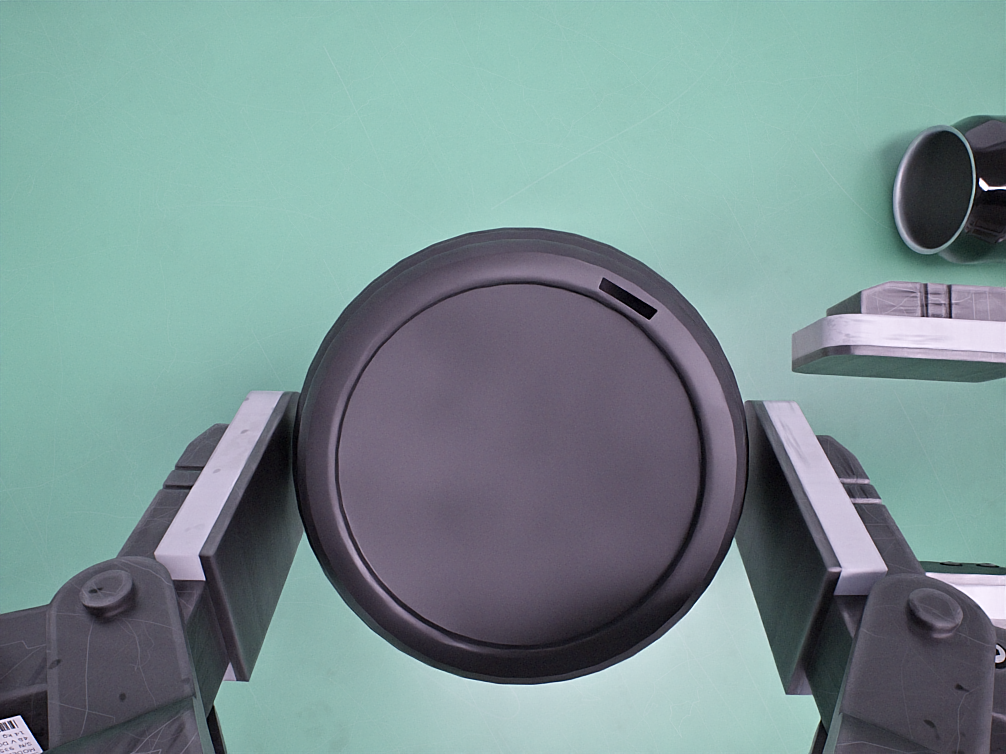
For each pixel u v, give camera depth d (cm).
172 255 32.9
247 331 32.9
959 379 13.6
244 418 10.4
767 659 33.5
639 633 9.6
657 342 9.3
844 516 8.8
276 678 31.4
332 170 34.0
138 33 33.8
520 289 9.5
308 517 9.8
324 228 33.7
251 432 10.1
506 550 9.8
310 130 34.1
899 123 37.2
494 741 32.0
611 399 9.6
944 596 7.4
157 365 32.3
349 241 33.7
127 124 33.3
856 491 9.8
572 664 9.7
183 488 9.8
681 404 9.5
